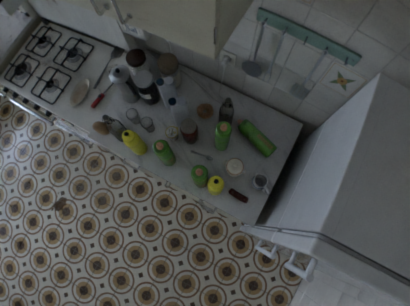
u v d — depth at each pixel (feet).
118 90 4.155
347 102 2.783
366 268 1.854
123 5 1.821
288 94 3.563
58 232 6.538
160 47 4.078
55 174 6.834
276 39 2.706
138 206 6.670
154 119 4.055
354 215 1.919
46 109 4.417
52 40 4.648
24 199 6.701
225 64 3.409
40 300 6.191
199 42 1.849
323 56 2.436
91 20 3.898
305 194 2.684
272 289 6.276
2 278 6.279
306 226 2.197
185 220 6.601
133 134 3.341
